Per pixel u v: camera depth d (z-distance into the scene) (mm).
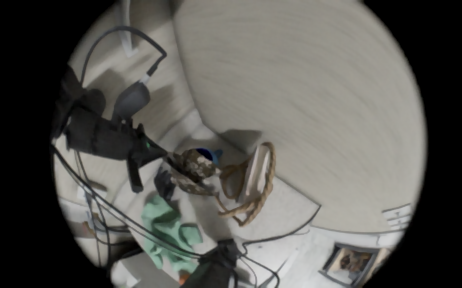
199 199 316
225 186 332
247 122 253
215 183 321
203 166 301
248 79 159
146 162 154
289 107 151
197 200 314
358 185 125
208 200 317
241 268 197
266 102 174
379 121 52
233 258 149
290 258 300
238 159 388
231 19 83
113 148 81
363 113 68
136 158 112
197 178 288
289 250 226
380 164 67
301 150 198
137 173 103
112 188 182
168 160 242
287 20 56
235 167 328
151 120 253
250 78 155
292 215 293
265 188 145
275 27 71
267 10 54
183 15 90
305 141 175
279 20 60
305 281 412
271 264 202
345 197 176
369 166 89
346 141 111
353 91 65
